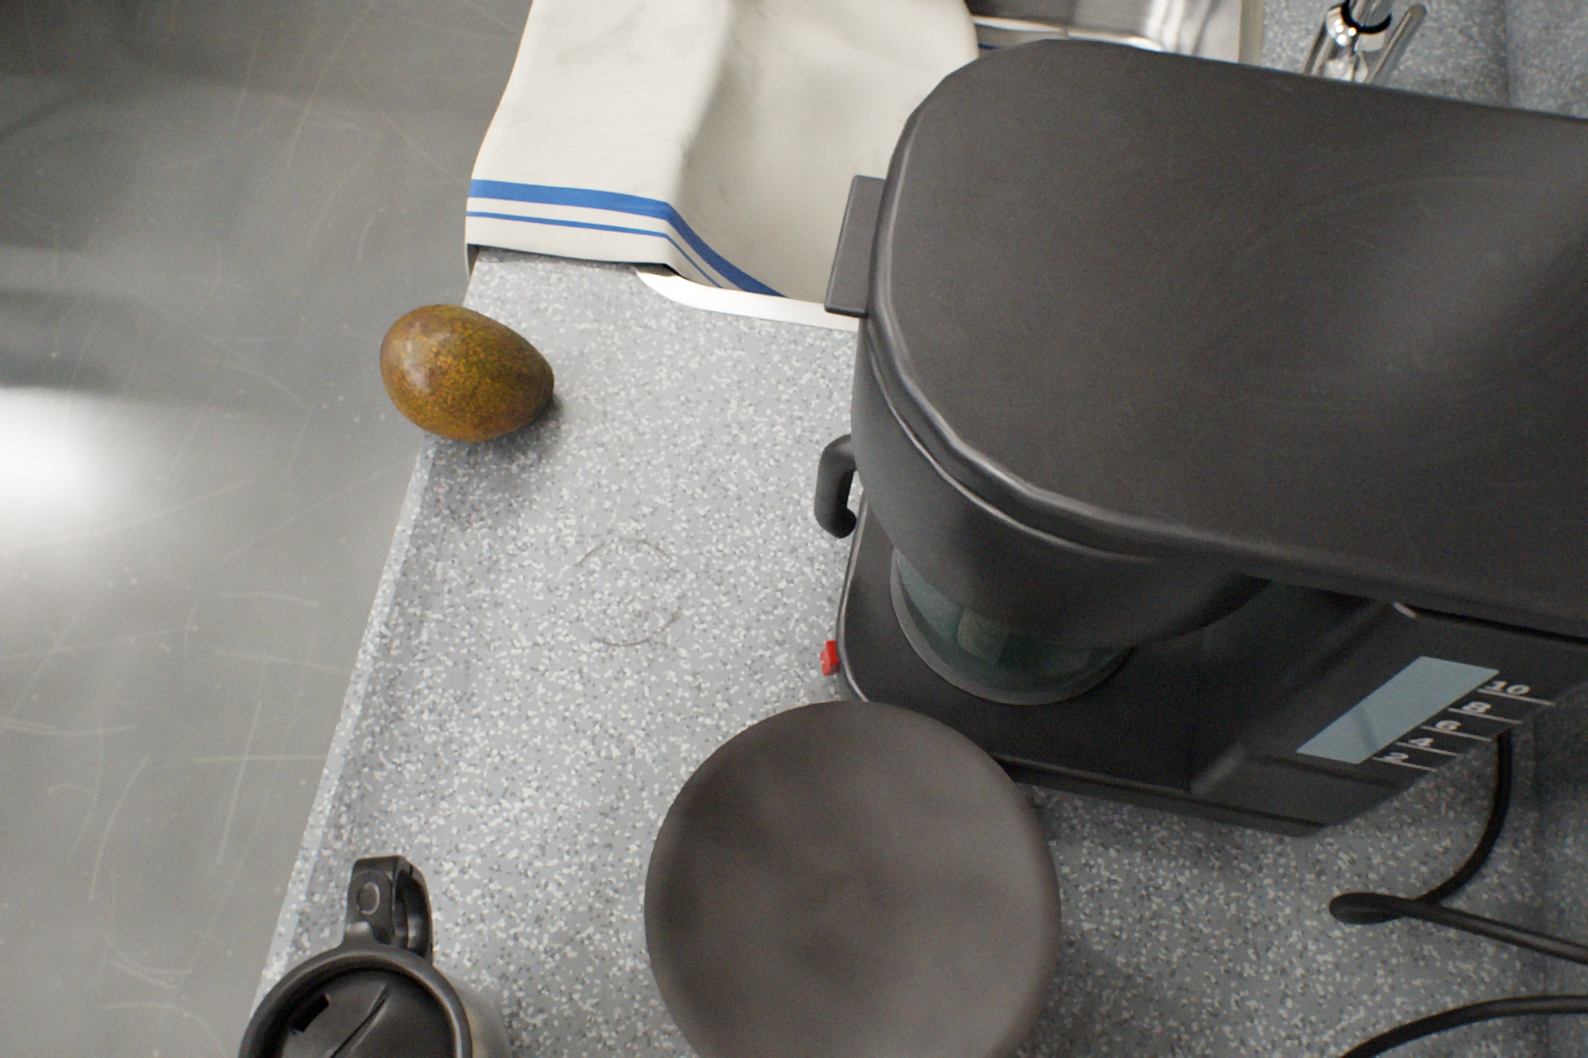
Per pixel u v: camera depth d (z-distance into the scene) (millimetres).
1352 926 705
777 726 579
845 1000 538
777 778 572
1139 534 435
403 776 735
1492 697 493
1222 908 709
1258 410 447
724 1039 533
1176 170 483
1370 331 458
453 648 762
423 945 619
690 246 883
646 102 899
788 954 545
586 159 882
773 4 970
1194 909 708
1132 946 701
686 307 846
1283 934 704
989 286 465
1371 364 454
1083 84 498
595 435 813
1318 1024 687
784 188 957
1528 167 484
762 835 563
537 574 779
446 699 751
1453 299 463
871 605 729
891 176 485
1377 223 475
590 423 816
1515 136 489
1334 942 702
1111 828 724
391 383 754
